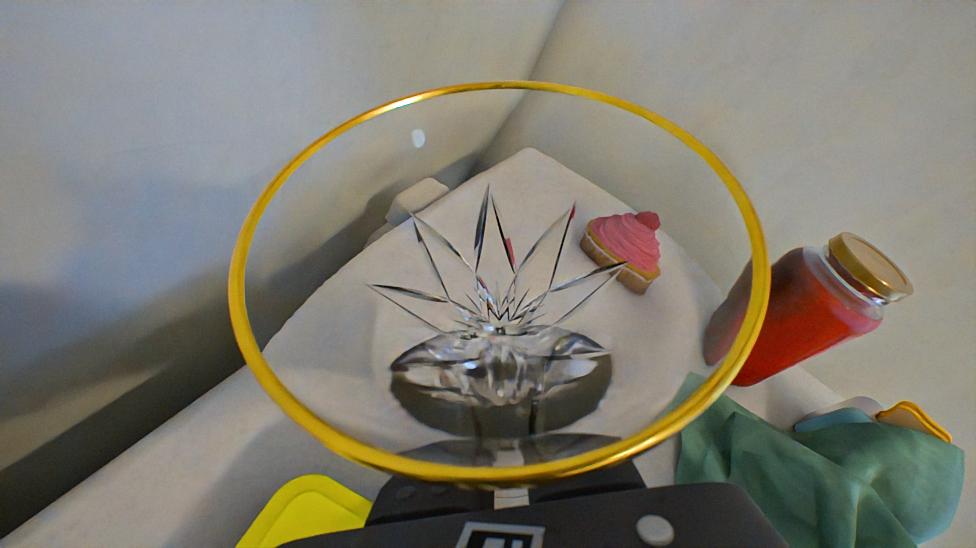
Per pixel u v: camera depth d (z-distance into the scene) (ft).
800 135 1.410
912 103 1.227
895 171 1.329
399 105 0.395
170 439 0.669
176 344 0.993
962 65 1.137
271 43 0.684
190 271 0.872
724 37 1.376
